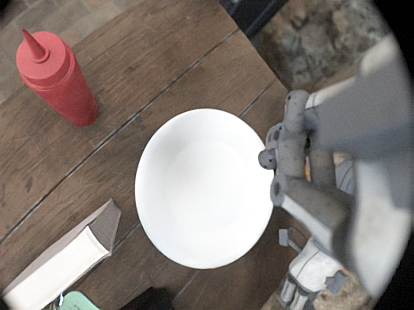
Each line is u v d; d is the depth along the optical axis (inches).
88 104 10.34
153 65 14.32
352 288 11.84
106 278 12.28
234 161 15.29
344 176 10.15
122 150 13.25
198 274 14.03
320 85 46.15
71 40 43.55
